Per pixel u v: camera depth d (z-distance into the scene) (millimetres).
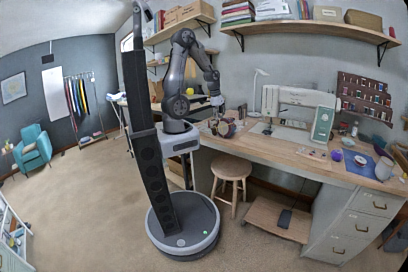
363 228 271
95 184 1410
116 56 2765
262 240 793
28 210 709
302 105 608
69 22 1277
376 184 233
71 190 1241
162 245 634
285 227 749
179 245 637
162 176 562
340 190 478
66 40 1741
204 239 673
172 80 529
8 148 987
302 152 519
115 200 1214
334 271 340
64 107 2124
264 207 982
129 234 877
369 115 434
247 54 1032
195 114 1652
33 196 936
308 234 648
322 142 569
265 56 942
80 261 528
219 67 1247
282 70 896
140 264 652
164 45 1619
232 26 821
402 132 279
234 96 1251
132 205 1177
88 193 1251
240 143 675
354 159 395
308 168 454
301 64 783
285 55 838
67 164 1771
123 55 372
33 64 1312
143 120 472
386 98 337
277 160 544
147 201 1239
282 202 1091
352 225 325
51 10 731
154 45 1747
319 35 606
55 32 1302
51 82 1762
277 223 816
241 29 840
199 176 1095
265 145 636
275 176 1203
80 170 1651
